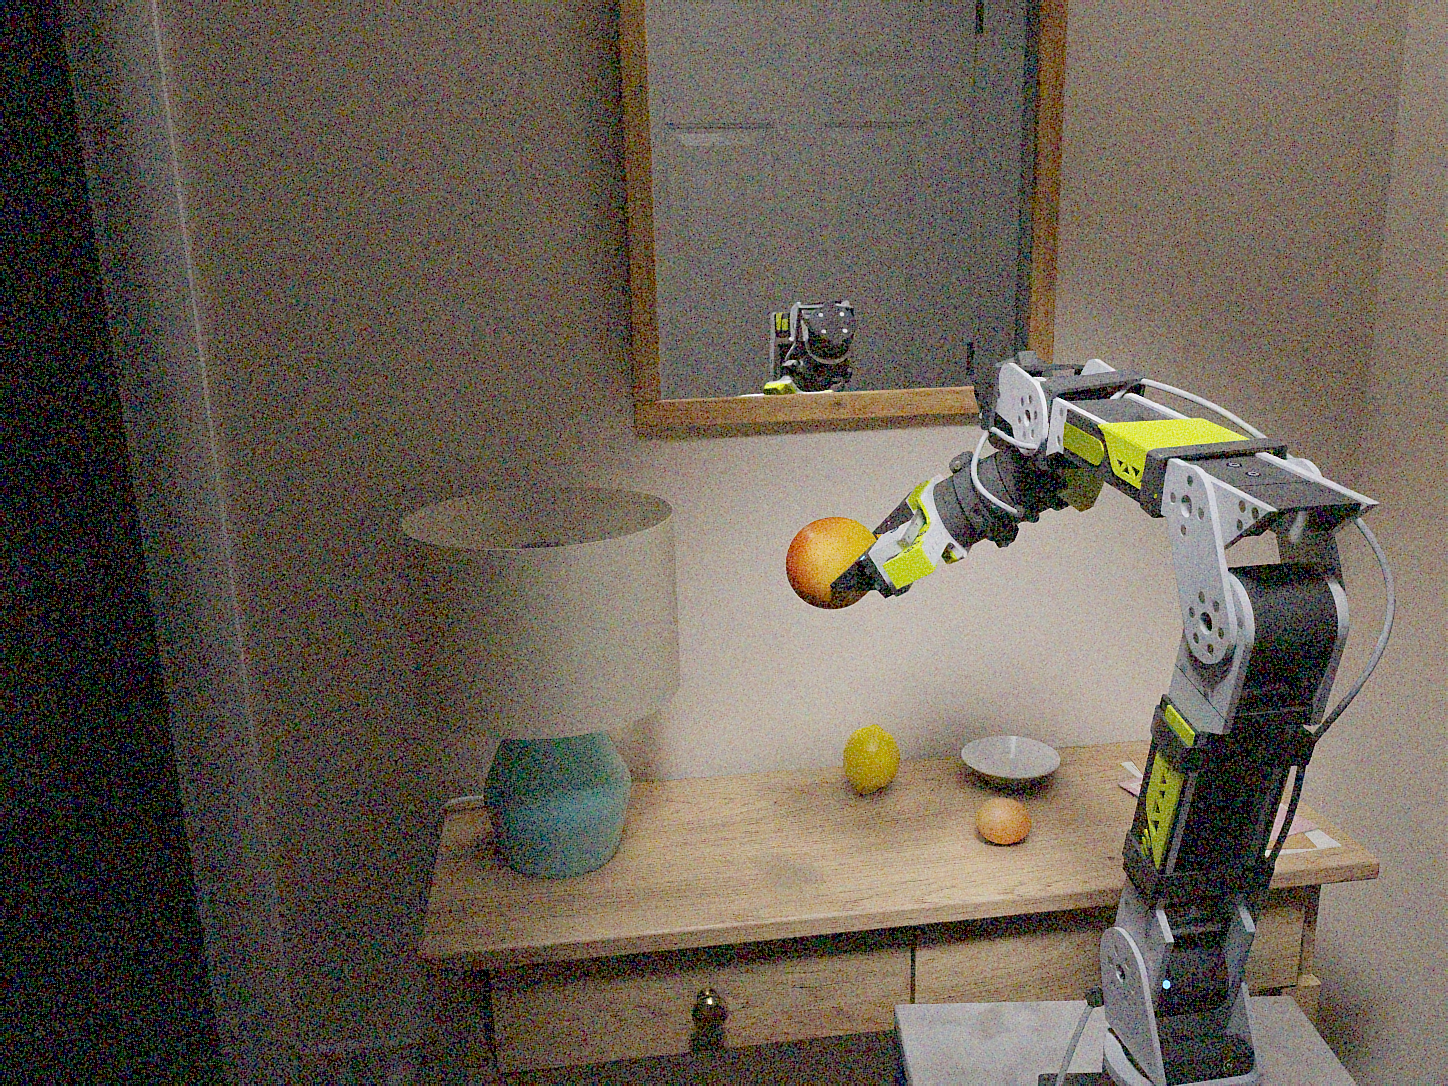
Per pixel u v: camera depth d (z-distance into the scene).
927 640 1.357
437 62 1.139
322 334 1.186
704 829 1.223
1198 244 1.285
